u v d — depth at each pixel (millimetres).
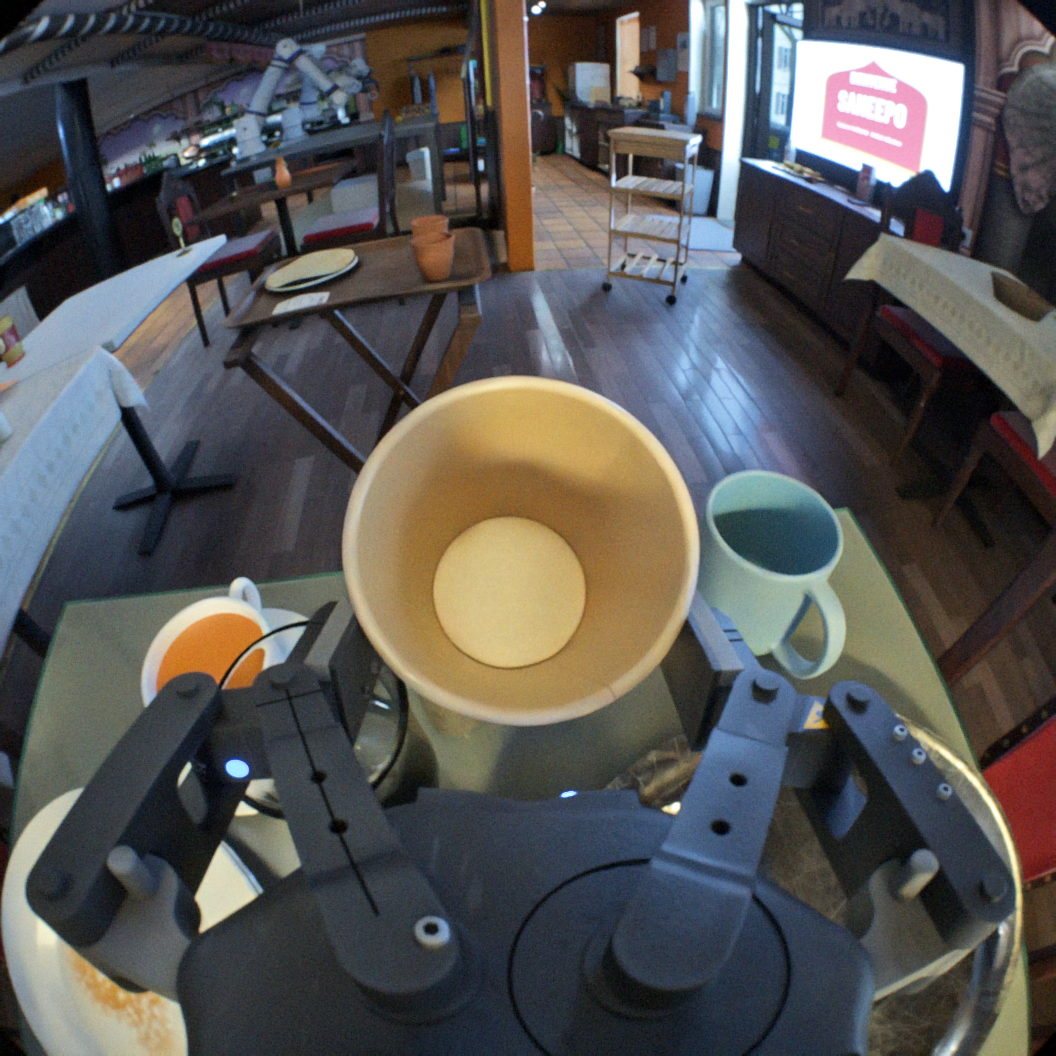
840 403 1821
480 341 2148
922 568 1271
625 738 304
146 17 1193
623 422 124
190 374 2209
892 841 58
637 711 315
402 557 151
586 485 159
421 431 124
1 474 521
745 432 1688
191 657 269
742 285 2609
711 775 63
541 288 2530
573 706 107
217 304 2872
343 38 4528
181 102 4515
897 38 1113
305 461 1665
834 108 1814
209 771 80
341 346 2211
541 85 5543
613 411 124
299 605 376
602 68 4816
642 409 1779
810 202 1964
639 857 57
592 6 3963
